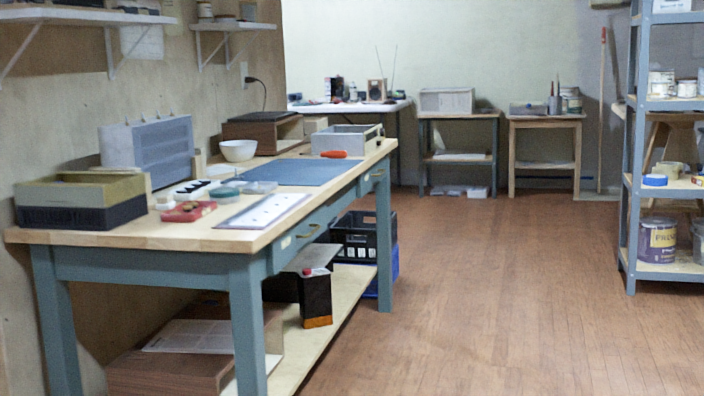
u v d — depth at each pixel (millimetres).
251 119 2518
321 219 1920
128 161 1736
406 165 5680
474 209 4781
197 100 2495
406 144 5641
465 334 2718
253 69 2987
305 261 2670
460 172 5557
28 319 1676
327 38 5622
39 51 1693
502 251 3787
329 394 2284
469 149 5412
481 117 4975
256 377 1517
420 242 4023
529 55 5230
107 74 1965
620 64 5073
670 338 2610
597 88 5152
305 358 2109
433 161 5141
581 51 5125
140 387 1714
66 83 1793
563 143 5306
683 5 2904
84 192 1507
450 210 4779
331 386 2338
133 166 1735
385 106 4827
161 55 2245
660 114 3252
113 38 1989
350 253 3115
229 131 2535
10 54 1599
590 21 5063
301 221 1753
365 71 5598
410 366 2463
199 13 2419
